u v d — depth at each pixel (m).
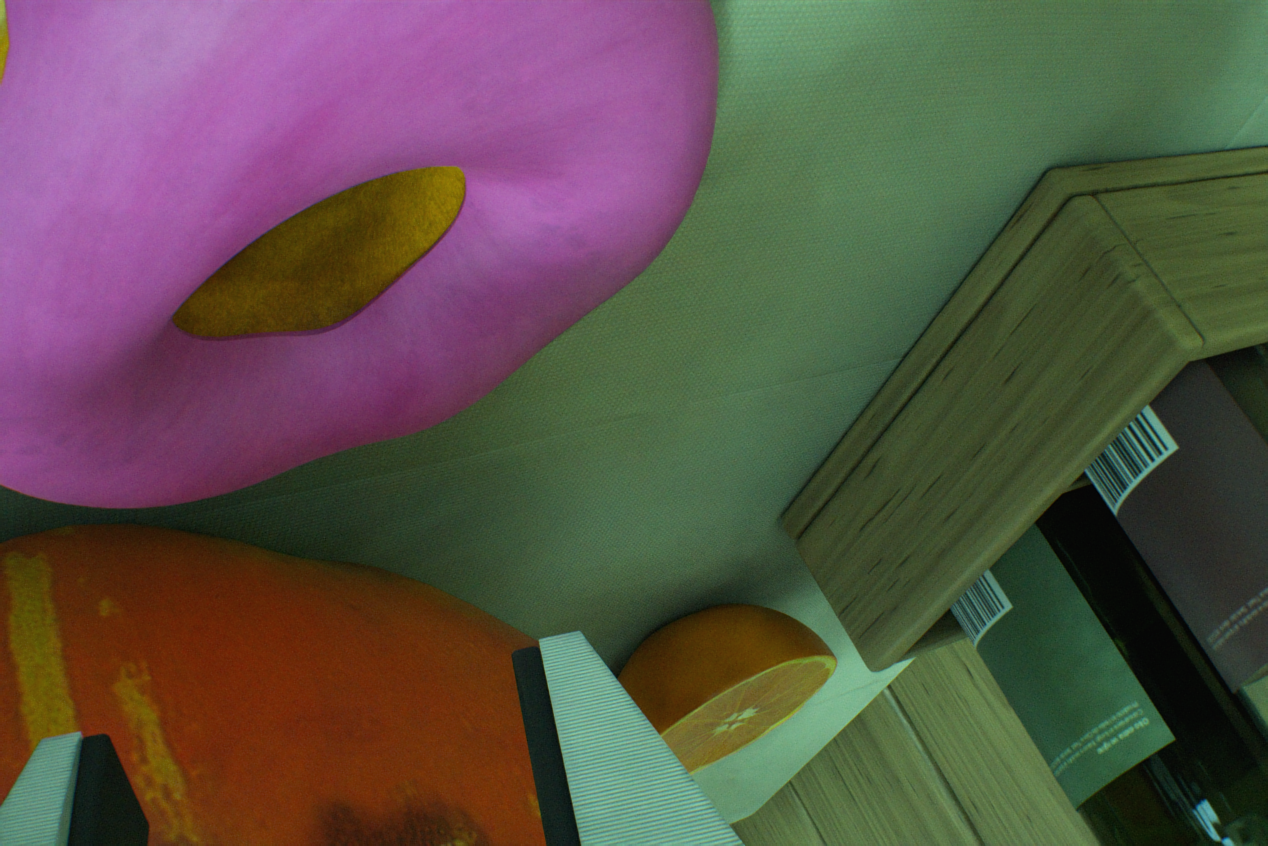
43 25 0.134
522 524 0.346
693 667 0.421
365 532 0.313
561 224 0.180
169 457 0.184
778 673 0.430
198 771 0.193
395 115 0.148
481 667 0.237
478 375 0.204
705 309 0.304
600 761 0.092
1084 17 0.279
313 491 0.289
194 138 0.139
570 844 0.089
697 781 0.636
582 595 0.399
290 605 0.223
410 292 0.190
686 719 0.422
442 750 0.216
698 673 0.420
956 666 0.689
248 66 0.137
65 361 0.155
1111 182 0.327
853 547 0.395
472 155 0.163
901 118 0.279
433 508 0.318
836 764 0.772
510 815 0.216
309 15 0.137
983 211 0.325
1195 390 0.324
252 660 0.209
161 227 0.145
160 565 0.223
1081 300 0.320
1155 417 0.327
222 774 0.194
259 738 0.200
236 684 0.205
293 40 0.137
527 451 0.317
